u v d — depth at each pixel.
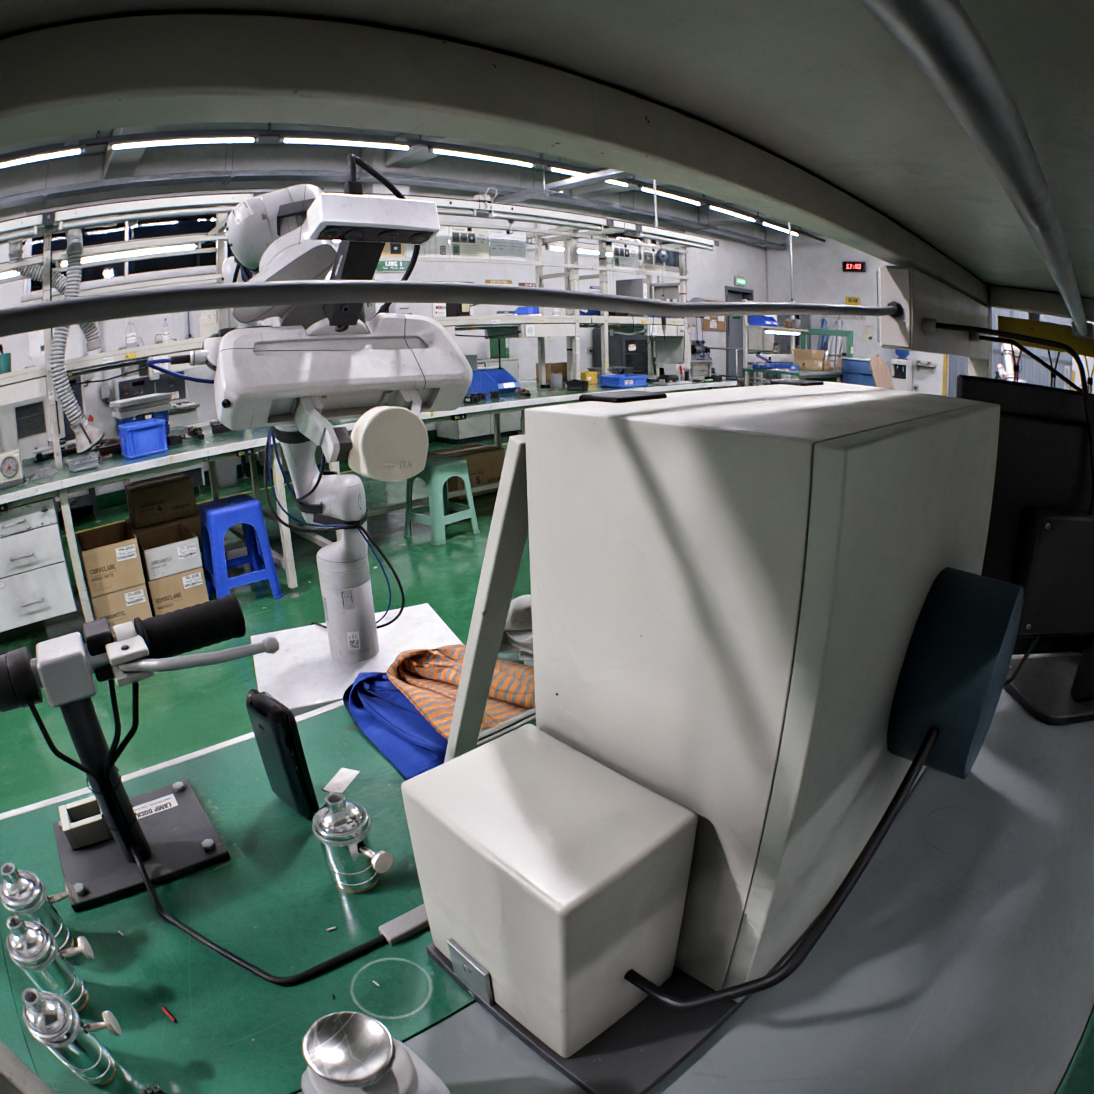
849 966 0.329
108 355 2.617
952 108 0.117
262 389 0.411
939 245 0.620
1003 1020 0.242
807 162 0.382
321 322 0.461
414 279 7.039
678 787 0.311
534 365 8.473
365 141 4.781
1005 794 0.456
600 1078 0.267
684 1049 0.281
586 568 0.326
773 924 0.295
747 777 0.277
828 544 0.227
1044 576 0.495
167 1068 0.242
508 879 0.263
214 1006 0.301
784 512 0.238
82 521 4.874
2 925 0.305
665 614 0.294
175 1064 0.248
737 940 0.300
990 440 0.421
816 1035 0.282
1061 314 0.779
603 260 4.646
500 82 0.227
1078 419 0.493
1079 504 0.496
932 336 0.641
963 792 0.473
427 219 0.423
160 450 2.659
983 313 0.849
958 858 0.399
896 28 0.081
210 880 0.415
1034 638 0.529
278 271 0.431
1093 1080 0.144
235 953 0.350
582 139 0.265
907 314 0.584
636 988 0.305
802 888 0.311
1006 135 0.119
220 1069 0.254
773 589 0.249
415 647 1.224
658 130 0.292
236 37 0.153
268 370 0.422
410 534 4.122
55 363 2.330
